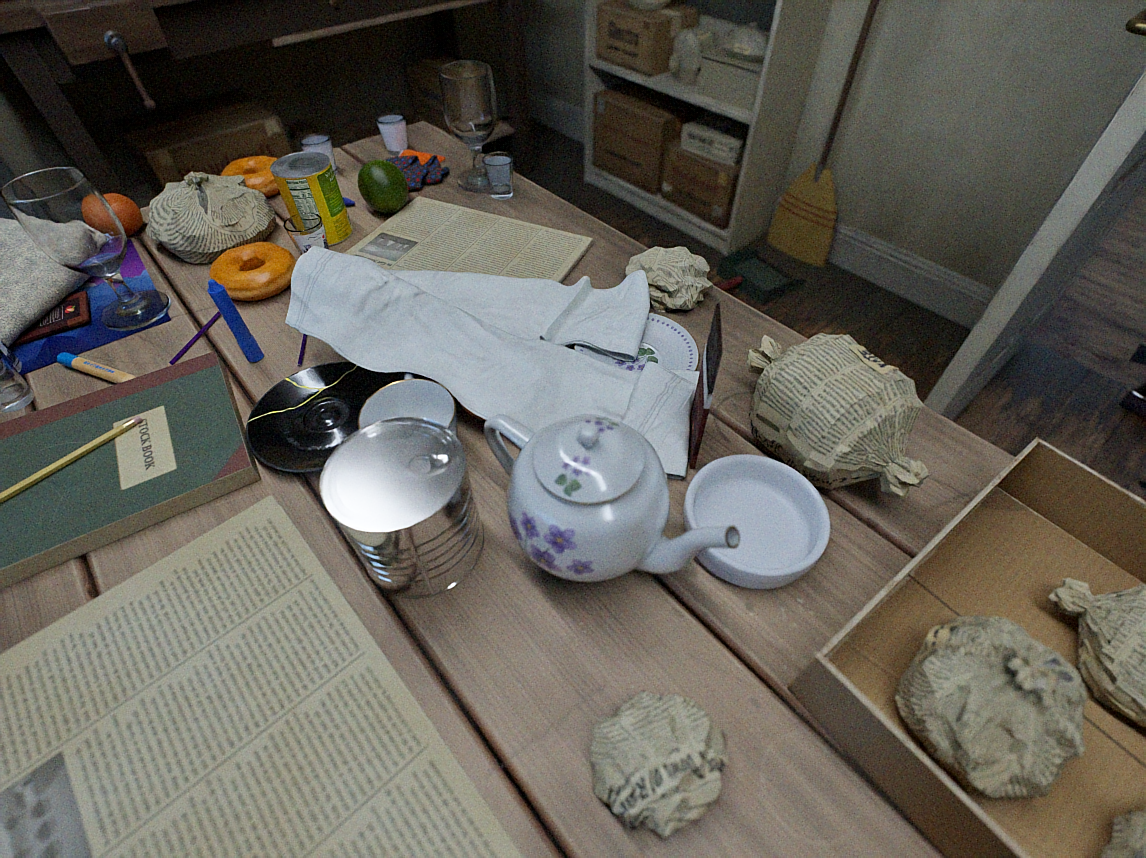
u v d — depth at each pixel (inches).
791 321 76.72
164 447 21.20
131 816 13.28
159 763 13.99
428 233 31.97
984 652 14.25
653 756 13.59
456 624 17.64
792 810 14.45
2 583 18.32
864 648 16.94
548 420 22.38
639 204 96.27
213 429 21.77
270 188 34.71
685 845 13.98
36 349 26.09
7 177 75.10
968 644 14.63
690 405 22.44
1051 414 65.46
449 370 22.91
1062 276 55.47
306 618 16.38
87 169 64.22
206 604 16.66
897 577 15.65
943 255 73.92
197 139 73.20
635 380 23.48
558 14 102.53
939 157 68.65
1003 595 18.01
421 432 17.26
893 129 70.89
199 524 20.02
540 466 15.72
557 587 18.43
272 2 67.02
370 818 13.24
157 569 17.41
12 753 14.15
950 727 13.94
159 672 15.41
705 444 22.33
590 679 16.55
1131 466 60.53
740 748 15.37
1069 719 13.57
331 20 71.93
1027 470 19.58
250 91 90.38
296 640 15.97
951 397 48.68
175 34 62.99
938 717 14.19
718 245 87.76
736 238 86.01
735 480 20.69
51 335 26.74
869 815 14.37
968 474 21.33
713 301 28.36
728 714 15.92
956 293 74.56
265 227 31.22
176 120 76.96
